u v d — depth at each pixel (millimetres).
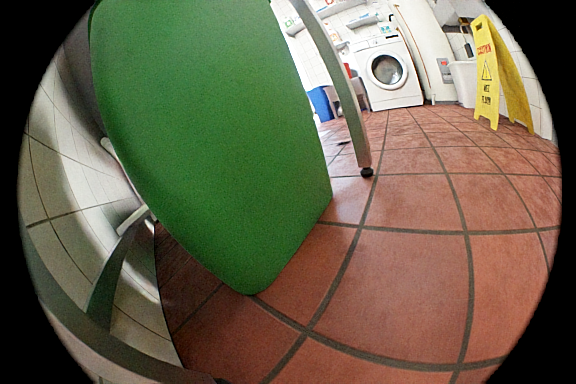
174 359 103
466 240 125
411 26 587
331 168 548
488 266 70
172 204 127
